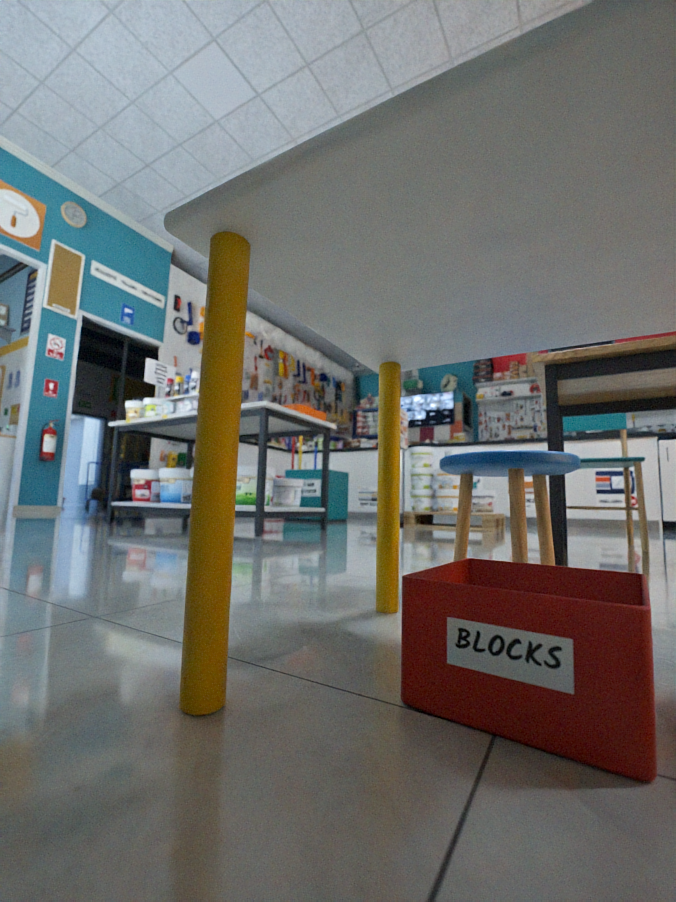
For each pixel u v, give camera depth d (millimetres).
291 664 474
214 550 369
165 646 519
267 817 238
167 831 225
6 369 6123
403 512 4097
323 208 372
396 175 332
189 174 5078
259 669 457
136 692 391
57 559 1209
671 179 323
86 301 5377
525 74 248
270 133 4481
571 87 254
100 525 2786
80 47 3592
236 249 406
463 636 353
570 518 4552
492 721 332
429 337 653
